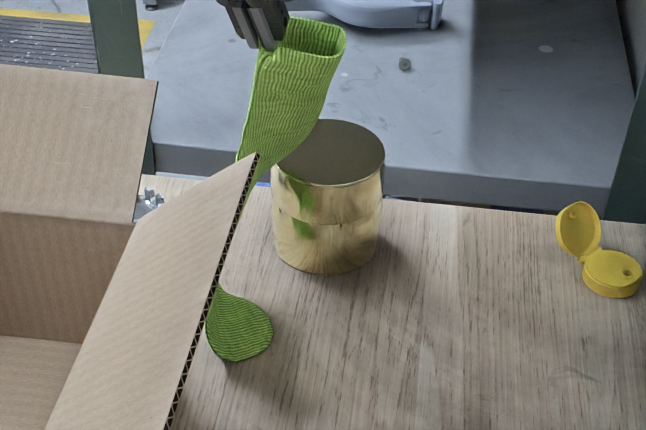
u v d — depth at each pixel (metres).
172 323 0.439
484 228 0.755
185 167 0.841
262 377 0.632
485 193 0.820
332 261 0.698
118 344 0.461
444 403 0.620
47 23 2.754
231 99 0.883
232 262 0.716
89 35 2.710
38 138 0.587
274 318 0.673
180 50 0.947
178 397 0.394
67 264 0.597
